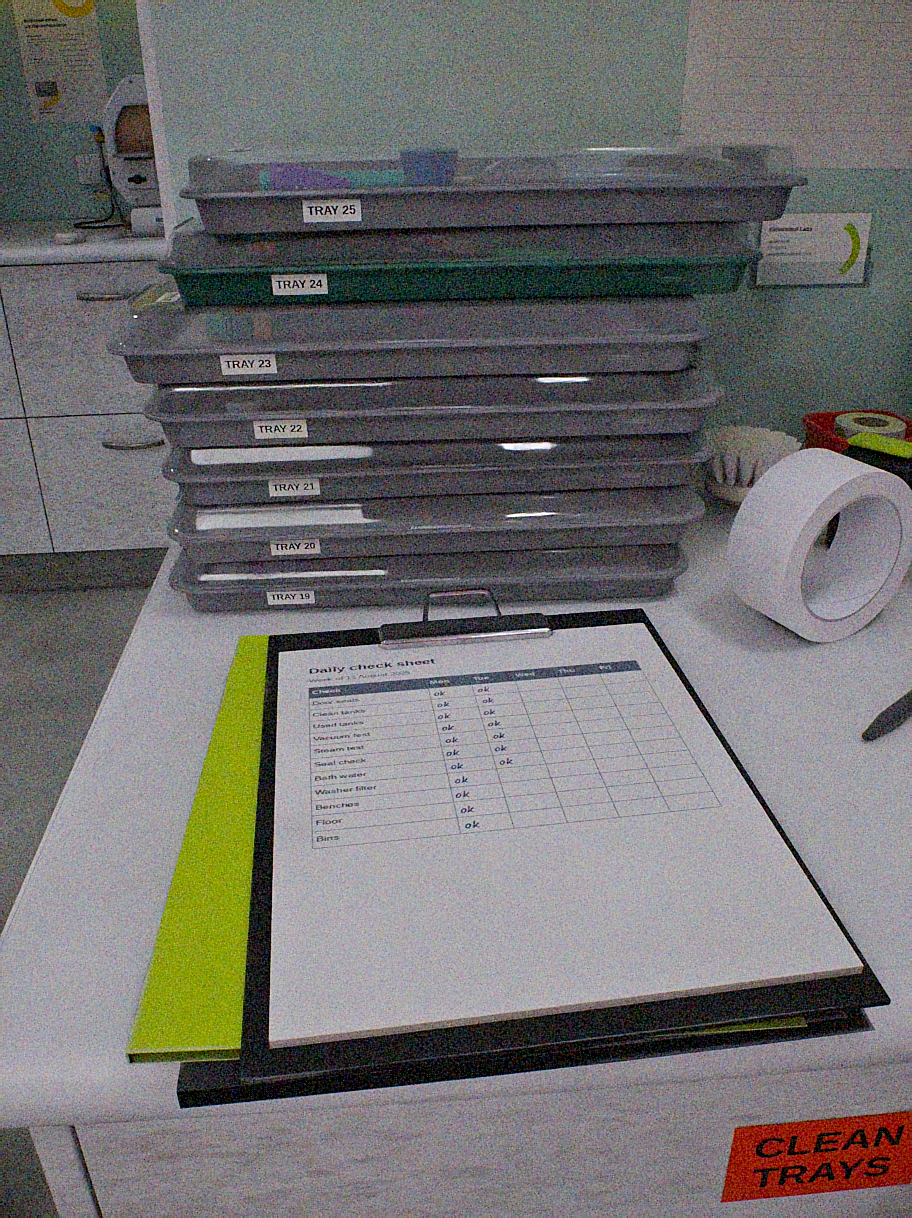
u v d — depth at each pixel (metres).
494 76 0.742
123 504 2.587
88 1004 0.377
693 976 0.357
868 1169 0.438
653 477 0.625
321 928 0.380
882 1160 0.436
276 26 0.717
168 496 2.587
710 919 0.381
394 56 0.731
